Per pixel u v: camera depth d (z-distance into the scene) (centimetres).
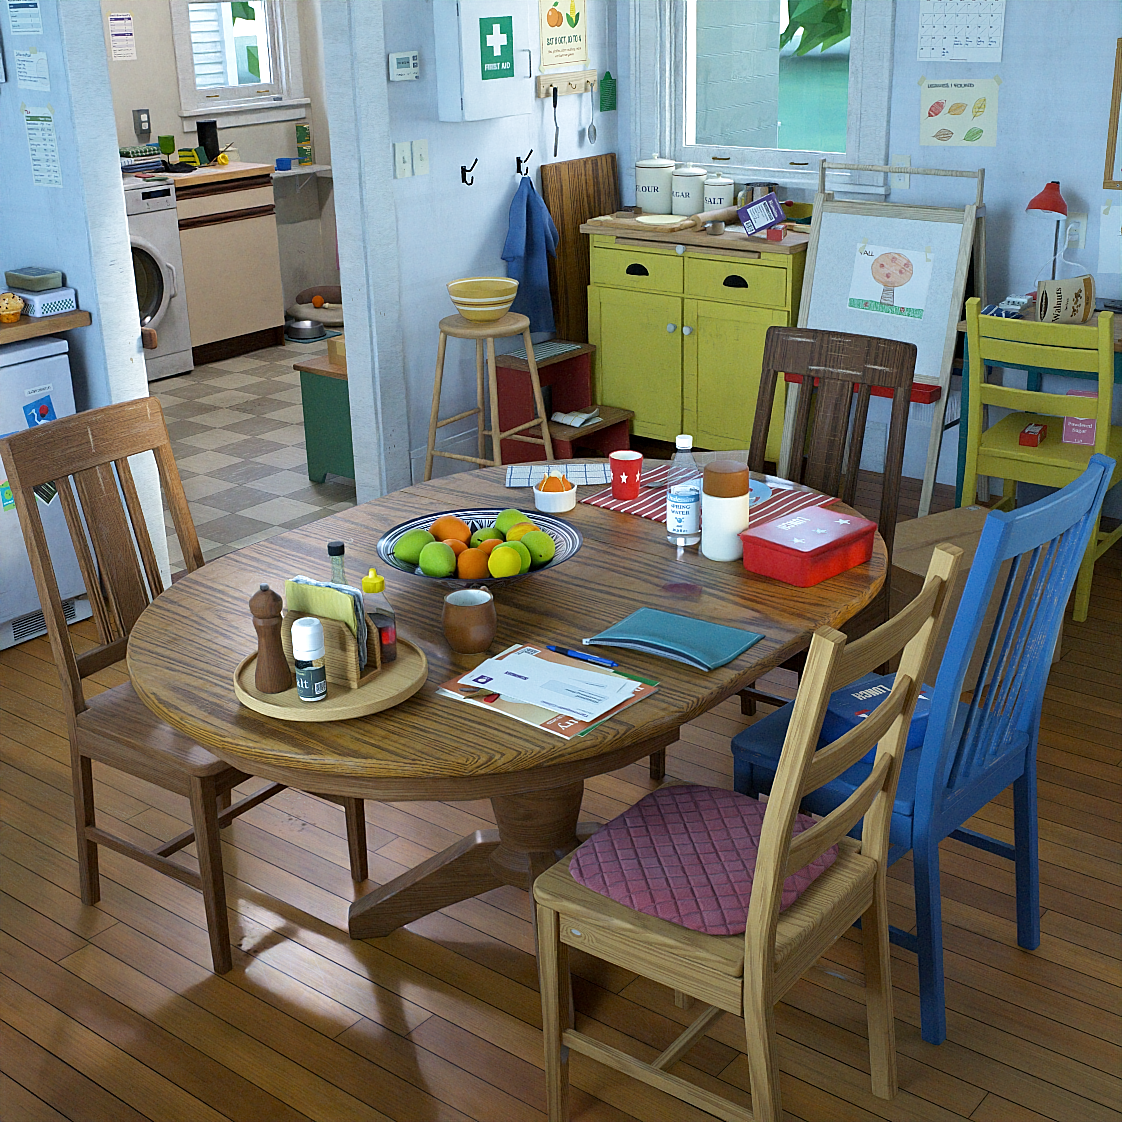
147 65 769.6
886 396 507.4
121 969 303.4
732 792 263.8
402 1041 281.2
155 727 298.6
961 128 524.9
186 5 780.2
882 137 540.6
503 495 332.9
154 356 730.6
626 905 236.0
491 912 318.7
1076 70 495.8
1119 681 412.2
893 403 350.9
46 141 433.9
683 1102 264.5
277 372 748.5
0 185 454.6
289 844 345.3
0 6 429.2
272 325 788.9
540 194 584.2
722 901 233.9
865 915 254.6
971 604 246.0
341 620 236.9
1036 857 297.8
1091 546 442.7
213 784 288.1
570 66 582.4
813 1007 287.5
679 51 590.2
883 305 514.0
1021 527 243.6
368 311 526.8
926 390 506.9
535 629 265.8
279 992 295.5
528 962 302.5
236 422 667.7
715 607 273.0
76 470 306.8
